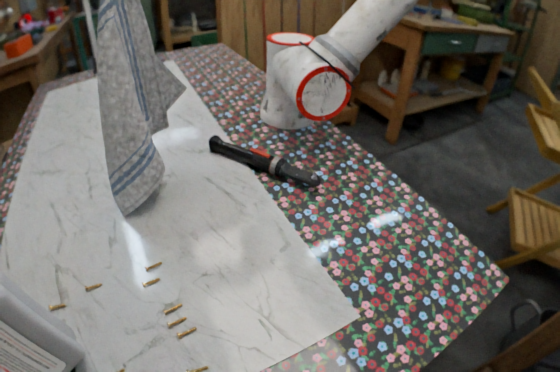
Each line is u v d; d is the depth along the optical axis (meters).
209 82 0.972
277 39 0.653
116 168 0.455
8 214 0.476
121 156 0.443
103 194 0.541
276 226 0.500
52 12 1.695
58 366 0.244
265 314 0.378
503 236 1.443
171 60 1.166
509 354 0.685
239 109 0.822
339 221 0.515
